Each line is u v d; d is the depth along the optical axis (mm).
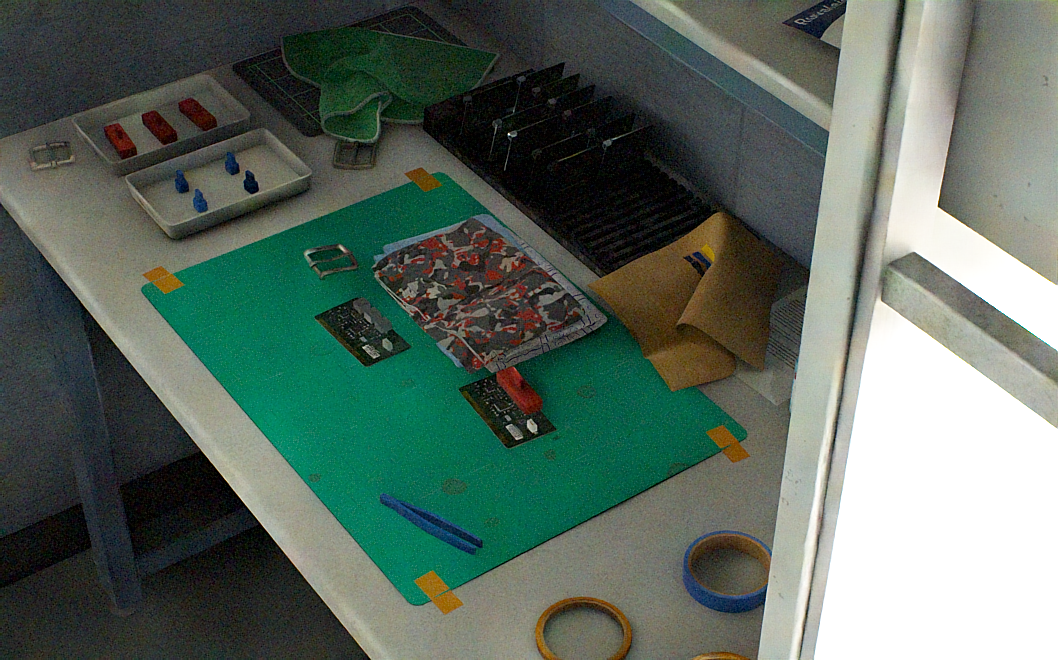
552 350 1939
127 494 2860
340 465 1796
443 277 2004
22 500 2739
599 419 1852
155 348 1941
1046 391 784
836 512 953
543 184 2141
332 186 2184
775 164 2046
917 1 754
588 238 2058
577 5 2272
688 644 1619
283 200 2160
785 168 2033
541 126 2139
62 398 2488
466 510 1747
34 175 2199
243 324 1971
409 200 2159
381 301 2004
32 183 2185
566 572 1687
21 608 2774
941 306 823
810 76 1518
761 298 1976
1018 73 774
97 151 2205
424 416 1854
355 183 2190
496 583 1675
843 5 1584
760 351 1927
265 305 1997
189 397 1878
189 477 2923
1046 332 1007
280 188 2144
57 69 2363
